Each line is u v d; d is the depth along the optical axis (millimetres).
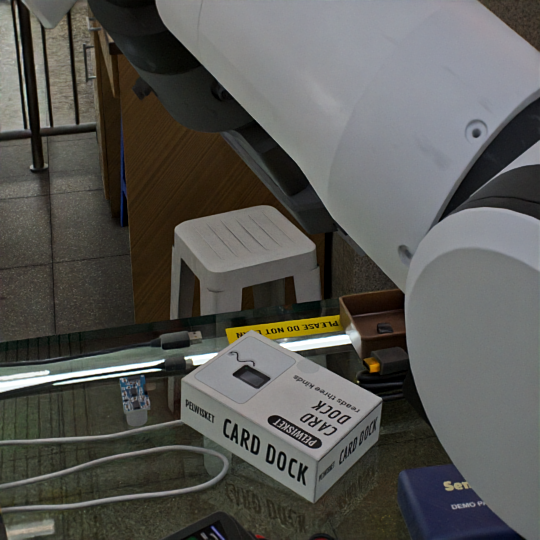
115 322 2998
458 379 223
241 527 612
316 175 293
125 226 3616
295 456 660
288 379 721
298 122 292
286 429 672
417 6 276
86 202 3820
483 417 222
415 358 234
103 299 3128
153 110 2515
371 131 270
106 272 3293
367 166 272
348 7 282
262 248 2291
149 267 2662
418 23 272
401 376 763
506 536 598
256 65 299
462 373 221
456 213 209
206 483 678
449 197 259
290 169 475
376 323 868
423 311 223
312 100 285
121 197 3579
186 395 715
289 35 289
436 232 214
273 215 2454
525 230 192
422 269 217
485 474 231
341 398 705
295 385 715
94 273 3288
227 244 2310
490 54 266
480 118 257
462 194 259
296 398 702
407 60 268
